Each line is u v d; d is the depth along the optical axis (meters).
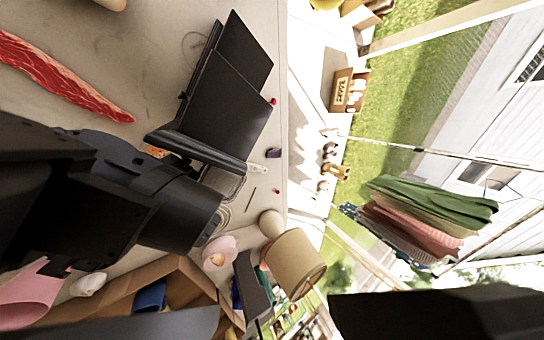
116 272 0.344
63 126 0.206
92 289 0.297
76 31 0.180
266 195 0.530
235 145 0.175
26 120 0.054
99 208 0.065
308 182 1.871
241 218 0.509
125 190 0.071
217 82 0.135
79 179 0.061
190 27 0.233
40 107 0.189
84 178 0.063
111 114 0.221
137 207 0.070
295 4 0.865
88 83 0.202
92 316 0.353
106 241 0.070
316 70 1.163
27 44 0.162
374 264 1.956
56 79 0.181
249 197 0.485
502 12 0.733
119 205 0.067
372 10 1.093
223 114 0.151
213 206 0.103
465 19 0.817
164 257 0.392
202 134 0.148
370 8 1.090
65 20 0.173
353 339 0.058
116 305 0.377
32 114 0.188
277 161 0.483
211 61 0.125
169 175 0.094
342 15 1.053
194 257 0.465
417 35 0.995
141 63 0.221
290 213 1.967
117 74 0.213
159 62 0.231
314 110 1.351
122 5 0.172
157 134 0.114
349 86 1.199
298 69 1.069
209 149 0.148
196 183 0.110
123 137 0.246
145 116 0.250
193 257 0.463
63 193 0.060
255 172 0.450
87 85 0.197
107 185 0.067
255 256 0.686
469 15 0.803
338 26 1.097
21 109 0.182
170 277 0.439
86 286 0.289
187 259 0.430
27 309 0.235
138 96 0.235
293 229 0.432
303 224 2.377
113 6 0.168
